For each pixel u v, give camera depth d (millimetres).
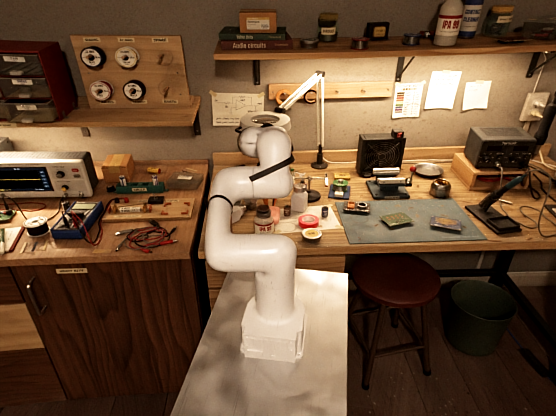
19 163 1436
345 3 1474
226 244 814
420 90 1654
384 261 1677
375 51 1327
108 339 1460
